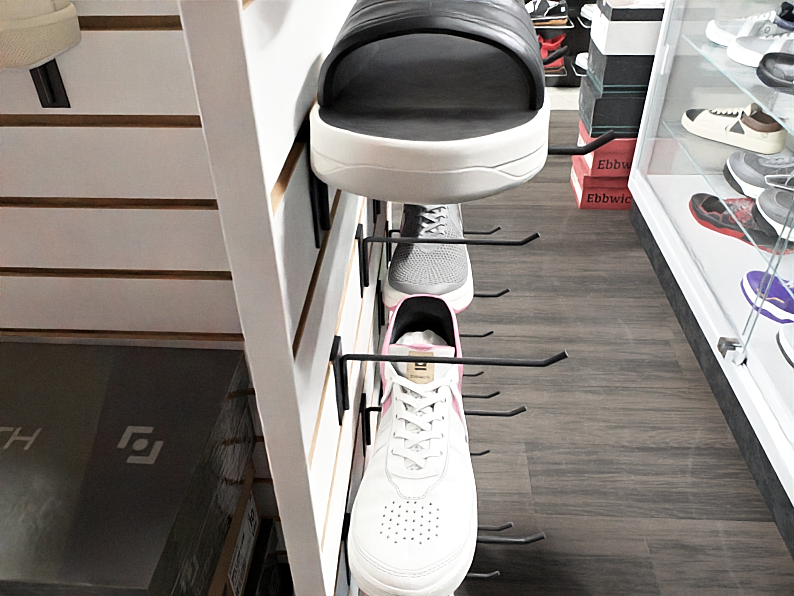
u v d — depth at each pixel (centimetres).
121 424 57.6
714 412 149.2
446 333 59.4
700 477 134.6
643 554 120.8
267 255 26.1
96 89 52.3
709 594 114.4
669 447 141.2
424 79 33.5
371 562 43.1
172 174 56.4
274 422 31.8
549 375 160.0
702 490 132.0
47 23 42.1
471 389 156.5
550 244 209.0
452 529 44.6
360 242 53.7
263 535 78.1
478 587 116.2
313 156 28.1
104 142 55.0
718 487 132.6
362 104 30.0
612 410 150.2
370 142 24.7
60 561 46.9
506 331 174.0
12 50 42.0
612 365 162.5
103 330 69.1
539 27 276.2
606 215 223.6
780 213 142.2
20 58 42.4
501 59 35.2
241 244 25.8
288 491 34.9
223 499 61.7
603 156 214.2
